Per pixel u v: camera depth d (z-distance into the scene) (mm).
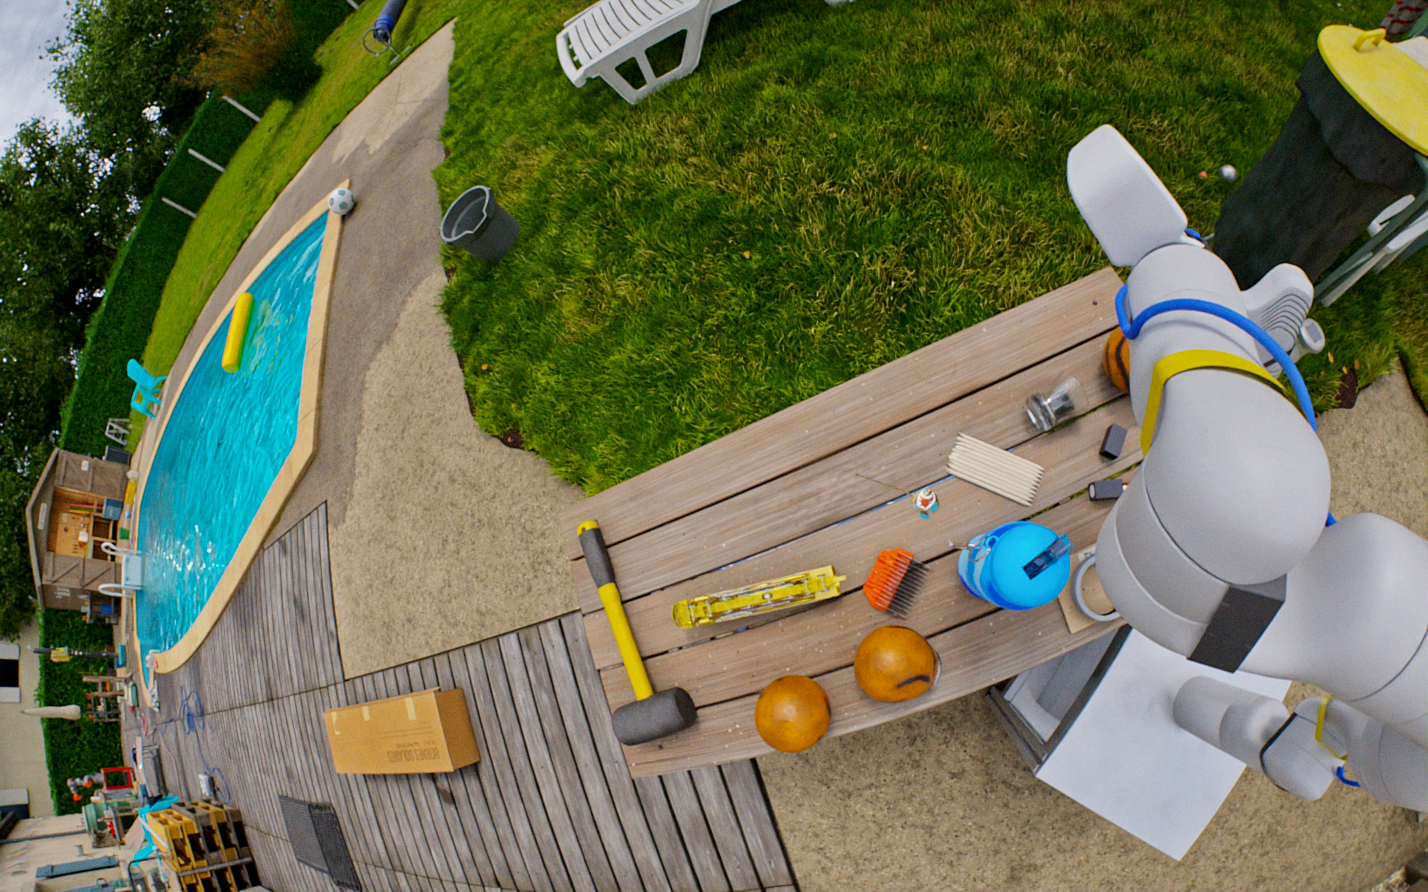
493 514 1741
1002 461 523
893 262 1333
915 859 998
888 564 543
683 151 1783
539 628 1556
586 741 1407
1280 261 669
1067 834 864
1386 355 610
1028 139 1274
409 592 1846
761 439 646
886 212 1421
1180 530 111
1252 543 87
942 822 1002
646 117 1938
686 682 612
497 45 2840
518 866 1392
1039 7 1301
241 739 2381
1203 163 987
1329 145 367
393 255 2526
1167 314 165
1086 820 854
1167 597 122
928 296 1324
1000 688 1039
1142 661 547
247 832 2256
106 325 7992
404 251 2477
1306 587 96
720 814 1210
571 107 2174
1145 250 210
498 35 2940
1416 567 53
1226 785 423
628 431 1599
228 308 4185
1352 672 67
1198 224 986
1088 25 1226
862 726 521
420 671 1736
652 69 2001
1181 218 182
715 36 1933
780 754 1202
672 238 1662
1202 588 108
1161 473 119
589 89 2129
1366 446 665
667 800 1280
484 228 1864
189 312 5887
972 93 1376
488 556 1710
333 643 2009
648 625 649
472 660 1638
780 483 624
